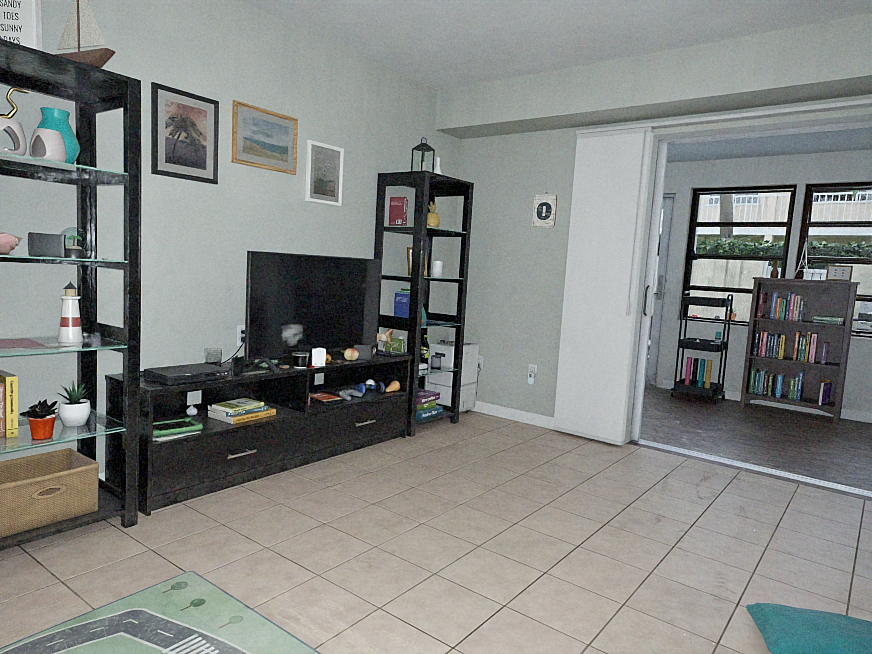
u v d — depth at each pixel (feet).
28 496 7.365
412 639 6.083
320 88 11.880
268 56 10.873
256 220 11.025
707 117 11.843
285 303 10.476
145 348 9.646
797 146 17.186
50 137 7.158
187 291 10.105
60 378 8.721
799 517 9.958
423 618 6.447
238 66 10.422
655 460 12.510
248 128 10.650
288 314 10.554
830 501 10.811
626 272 12.965
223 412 9.789
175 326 10.004
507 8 9.982
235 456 9.408
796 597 7.415
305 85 11.585
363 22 10.910
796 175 18.240
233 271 10.757
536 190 14.474
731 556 8.375
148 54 9.218
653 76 11.594
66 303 7.905
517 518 9.157
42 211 8.322
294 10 10.590
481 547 8.154
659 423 15.723
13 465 7.994
